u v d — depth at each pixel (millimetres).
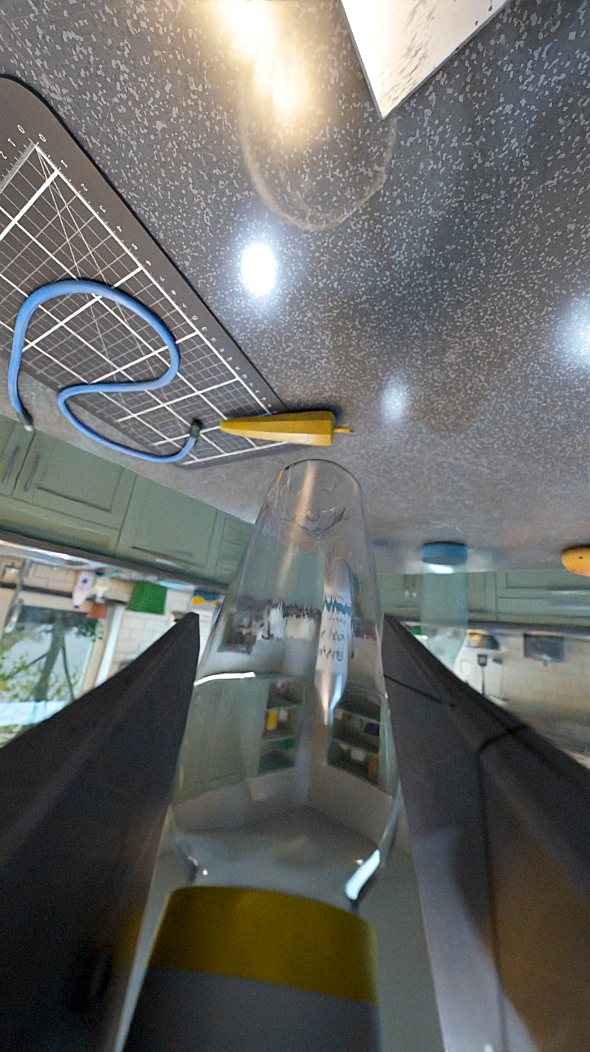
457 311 214
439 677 64
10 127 156
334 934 54
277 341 253
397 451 373
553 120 135
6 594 1913
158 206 180
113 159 164
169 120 149
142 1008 51
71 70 138
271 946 51
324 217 175
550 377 253
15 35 132
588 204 157
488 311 211
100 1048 51
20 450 1410
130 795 57
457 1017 52
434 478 420
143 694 60
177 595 2508
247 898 55
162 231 192
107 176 171
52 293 228
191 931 54
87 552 1547
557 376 251
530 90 128
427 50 116
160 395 329
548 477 385
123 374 307
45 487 1471
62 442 1535
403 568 901
